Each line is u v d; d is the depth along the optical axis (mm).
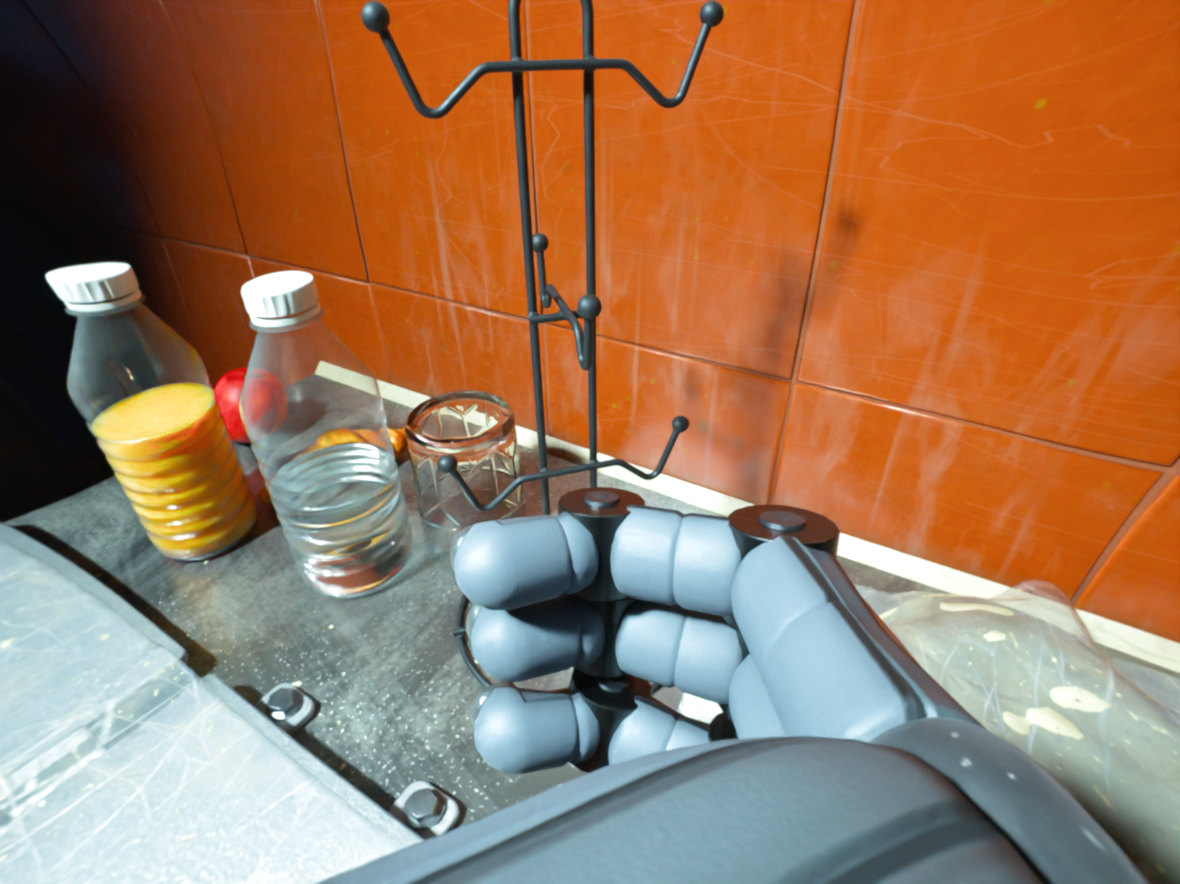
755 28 325
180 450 401
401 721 340
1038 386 336
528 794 305
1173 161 274
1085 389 324
